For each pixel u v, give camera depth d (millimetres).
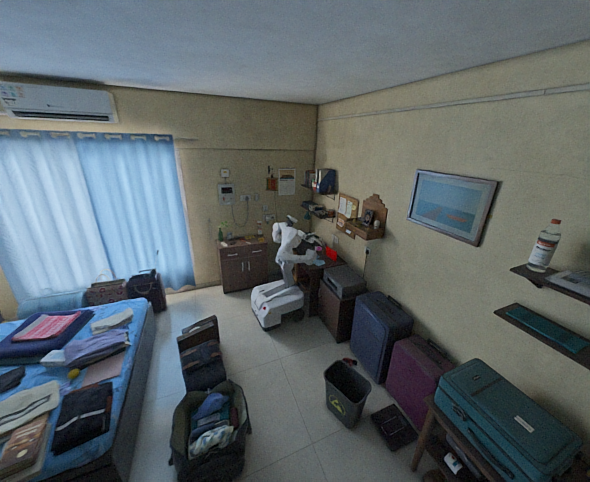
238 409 1970
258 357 2633
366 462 1802
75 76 2244
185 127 2986
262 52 1442
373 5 904
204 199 3380
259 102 3220
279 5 926
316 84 2229
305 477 1711
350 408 1886
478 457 1269
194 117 2988
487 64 1510
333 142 3265
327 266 3074
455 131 1738
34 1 959
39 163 2531
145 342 2434
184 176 3185
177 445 1710
